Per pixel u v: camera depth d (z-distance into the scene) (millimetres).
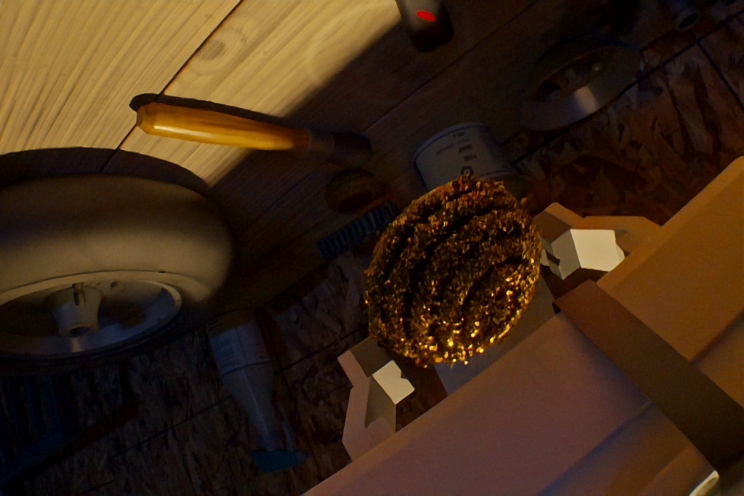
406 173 702
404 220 160
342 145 532
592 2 501
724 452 85
